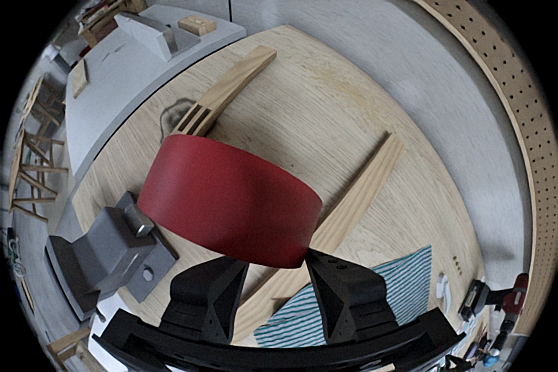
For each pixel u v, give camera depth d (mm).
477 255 289
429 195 275
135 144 216
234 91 234
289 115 256
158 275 184
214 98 223
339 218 221
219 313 86
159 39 197
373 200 233
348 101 277
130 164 211
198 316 55
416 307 235
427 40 140
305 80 272
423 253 252
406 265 243
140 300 171
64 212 819
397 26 160
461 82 145
